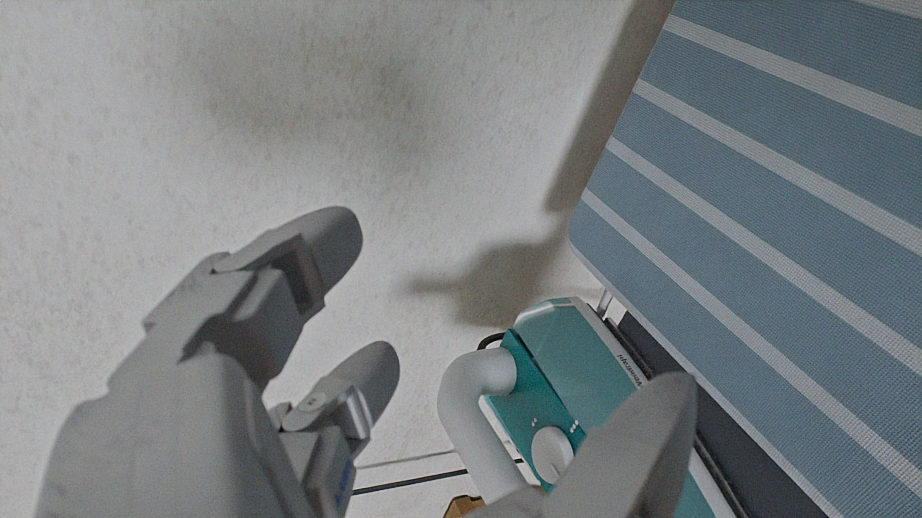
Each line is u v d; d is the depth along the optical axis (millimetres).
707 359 355
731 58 347
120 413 98
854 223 286
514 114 446
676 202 378
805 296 305
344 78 375
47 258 366
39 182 338
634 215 409
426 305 532
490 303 567
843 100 292
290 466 120
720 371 347
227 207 395
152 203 373
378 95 392
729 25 349
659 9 443
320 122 386
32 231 353
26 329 388
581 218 457
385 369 207
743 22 341
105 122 334
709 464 361
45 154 331
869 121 282
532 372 410
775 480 332
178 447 90
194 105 348
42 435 444
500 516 101
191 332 124
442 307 542
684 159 374
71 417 100
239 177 386
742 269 337
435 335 562
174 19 317
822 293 298
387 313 518
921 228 262
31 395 420
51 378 418
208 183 380
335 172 413
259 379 139
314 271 171
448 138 435
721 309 348
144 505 82
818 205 301
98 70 317
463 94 418
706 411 372
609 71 459
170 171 365
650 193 397
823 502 294
